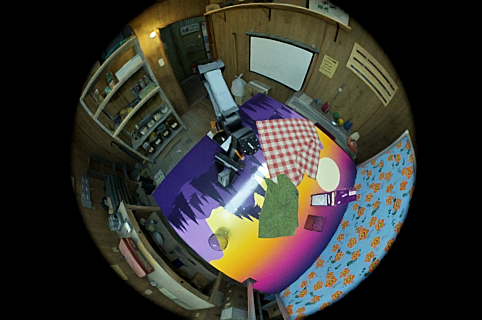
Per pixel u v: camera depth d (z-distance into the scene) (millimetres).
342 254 203
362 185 401
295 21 421
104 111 494
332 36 321
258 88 1428
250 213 484
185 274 656
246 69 1505
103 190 527
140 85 878
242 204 503
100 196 406
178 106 1766
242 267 355
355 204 379
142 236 517
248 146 325
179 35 1318
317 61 717
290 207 470
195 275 659
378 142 621
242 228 454
